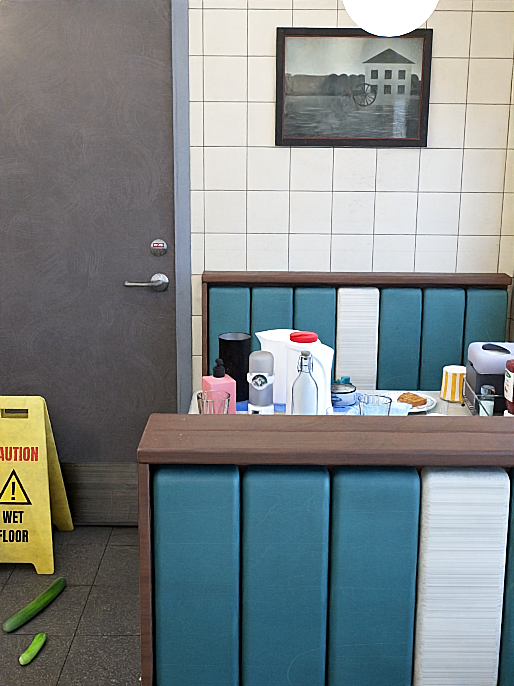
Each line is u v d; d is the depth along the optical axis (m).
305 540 1.530
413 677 1.594
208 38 3.056
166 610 1.555
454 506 1.517
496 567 1.538
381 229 3.217
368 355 3.220
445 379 2.707
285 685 1.582
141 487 1.508
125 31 3.063
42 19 3.054
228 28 3.048
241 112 3.117
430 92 3.097
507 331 3.309
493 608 1.552
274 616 1.557
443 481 1.513
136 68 3.093
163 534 1.529
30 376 3.372
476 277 3.154
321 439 1.534
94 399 3.394
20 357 3.354
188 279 3.259
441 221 3.208
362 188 3.180
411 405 2.593
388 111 3.107
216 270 3.256
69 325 3.322
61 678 2.573
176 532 1.528
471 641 1.564
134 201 3.207
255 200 3.193
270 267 3.253
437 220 3.207
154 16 3.050
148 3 3.040
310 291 3.180
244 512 1.526
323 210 3.200
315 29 3.029
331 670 1.580
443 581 1.543
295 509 1.519
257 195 3.188
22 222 3.228
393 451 1.488
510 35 3.050
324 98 3.097
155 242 3.234
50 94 3.116
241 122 3.125
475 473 1.523
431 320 3.195
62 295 3.294
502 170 3.163
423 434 1.563
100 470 3.464
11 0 3.039
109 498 3.493
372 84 3.085
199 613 1.556
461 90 3.095
